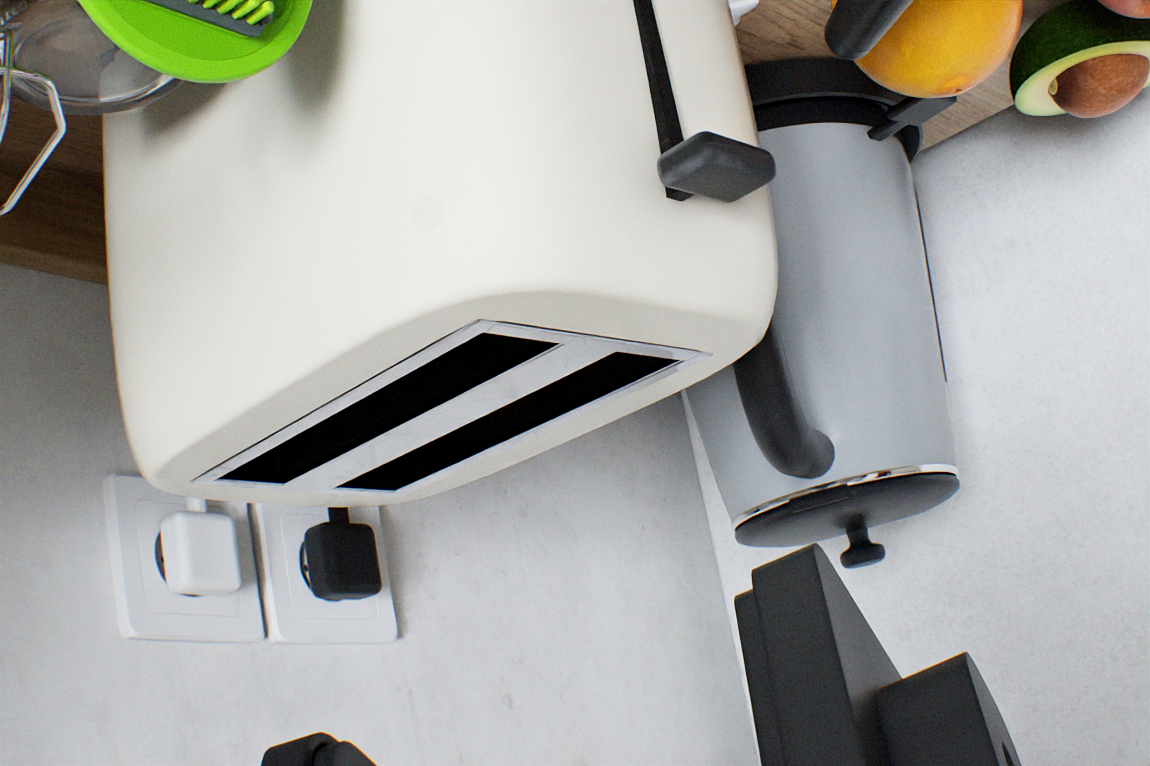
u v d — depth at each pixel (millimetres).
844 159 671
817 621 88
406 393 468
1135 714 687
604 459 912
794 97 667
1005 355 795
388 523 745
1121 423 736
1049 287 784
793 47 667
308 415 439
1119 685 699
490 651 761
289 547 673
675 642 887
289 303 405
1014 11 540
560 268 376
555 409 496
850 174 670
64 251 626
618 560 880
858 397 631
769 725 84
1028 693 736
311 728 642
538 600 809
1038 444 768
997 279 808
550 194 377
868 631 101
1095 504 736
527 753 746
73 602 568
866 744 80
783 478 630
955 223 835
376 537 722
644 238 397
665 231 405
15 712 513
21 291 617
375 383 419
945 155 849
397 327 380
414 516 762
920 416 639
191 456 462
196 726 590
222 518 621
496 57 386
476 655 751
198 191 454
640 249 396
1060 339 773
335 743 103
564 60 398
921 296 673
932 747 84
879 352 641
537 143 380
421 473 545
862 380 634
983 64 543
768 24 642
